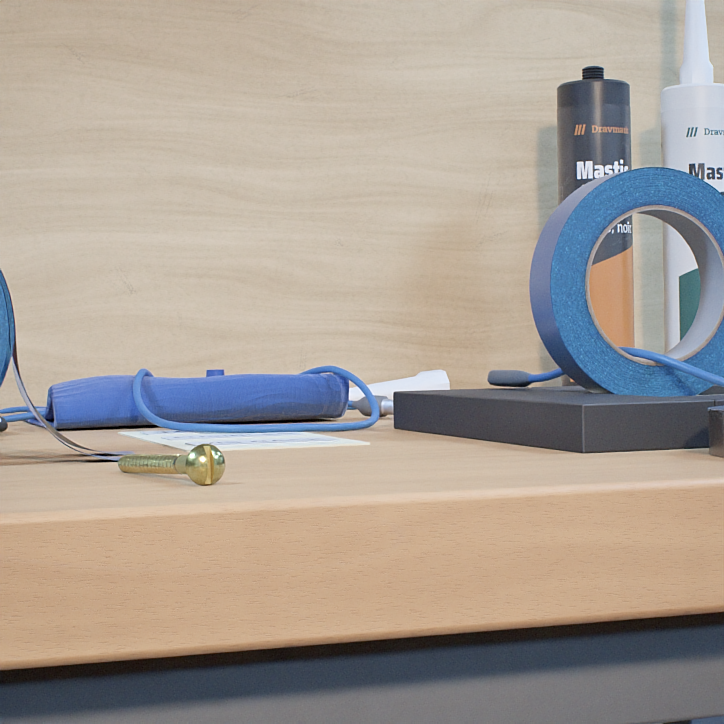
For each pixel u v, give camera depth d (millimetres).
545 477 488
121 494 459
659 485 471
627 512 467
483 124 1178
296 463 564
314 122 1137
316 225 1138
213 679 465
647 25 1220
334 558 439
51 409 860
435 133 1166
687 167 1121
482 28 1177
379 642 497
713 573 477
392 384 1045
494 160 1180
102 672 459
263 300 1126
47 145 1078
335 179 1142
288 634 435
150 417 773
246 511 432
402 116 1158
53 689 450
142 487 480
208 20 1112
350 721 478
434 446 641
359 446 650
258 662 470
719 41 1239
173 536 425
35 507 426
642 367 686
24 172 1073
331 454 606
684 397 625
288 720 472
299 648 489
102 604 419
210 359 1114
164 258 1103
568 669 500
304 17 1134
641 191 685
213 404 827
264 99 1125
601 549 465
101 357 1090
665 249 1139
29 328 1075
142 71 1098
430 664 486
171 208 1105
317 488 466
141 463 520
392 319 1156
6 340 575
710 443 563
